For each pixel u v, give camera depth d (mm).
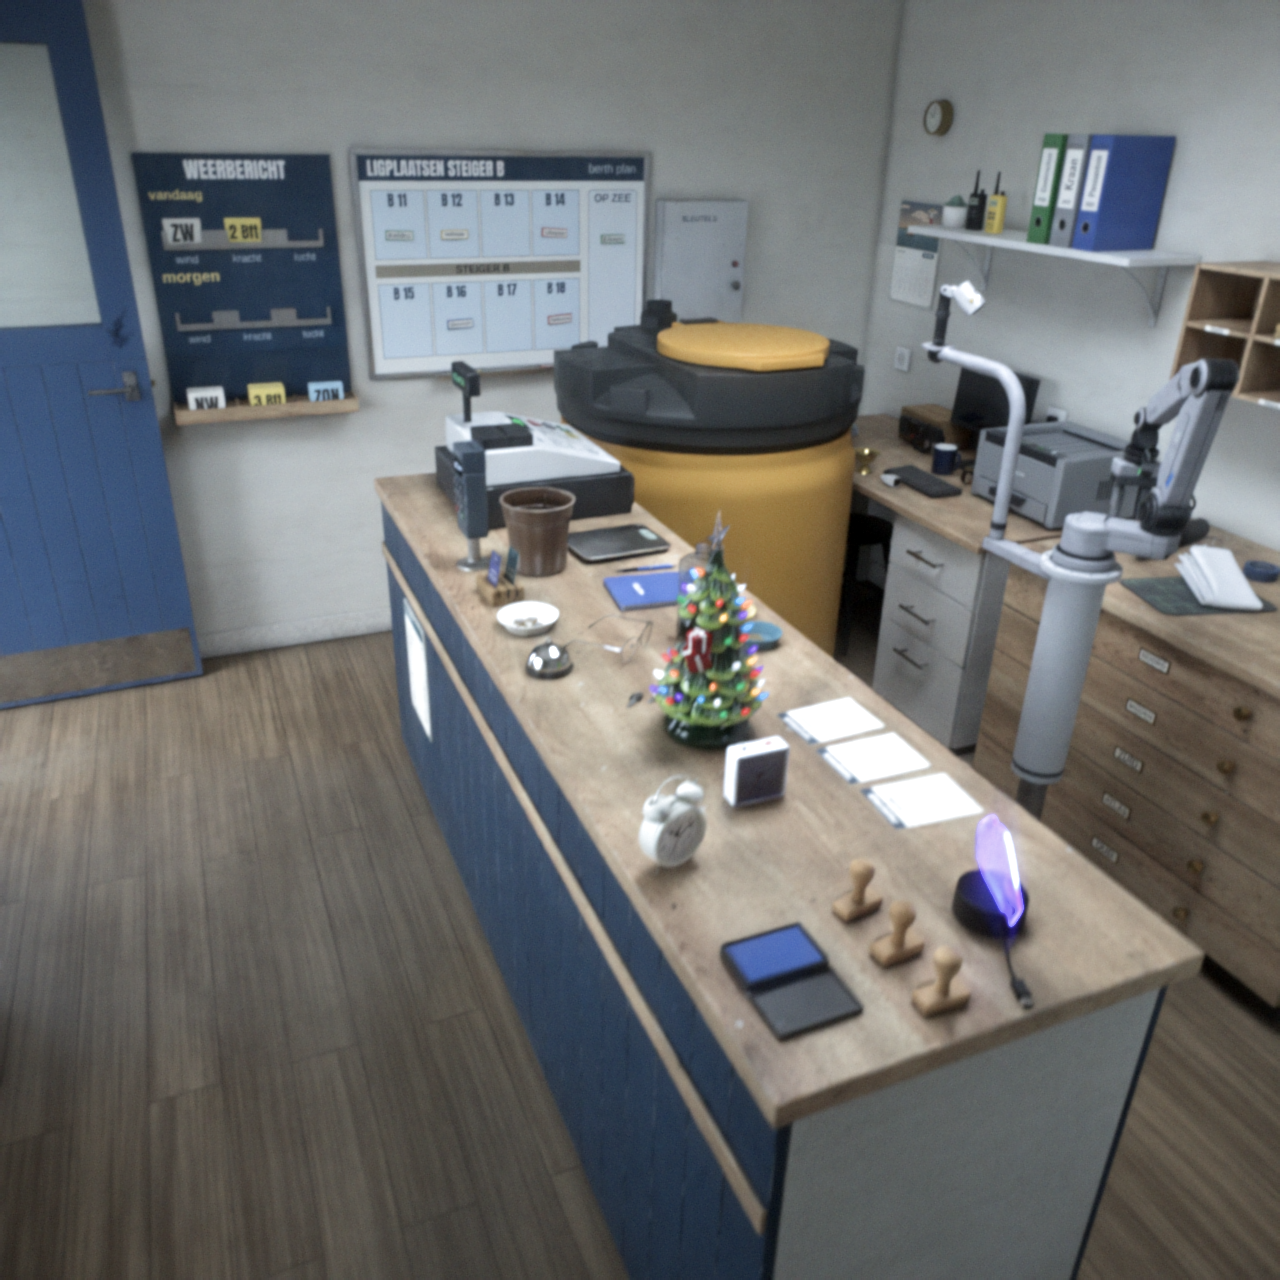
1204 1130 2152
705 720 1643
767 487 3015
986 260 3747
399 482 2885
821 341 3059
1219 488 3035
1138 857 2637
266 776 3229
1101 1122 1389
